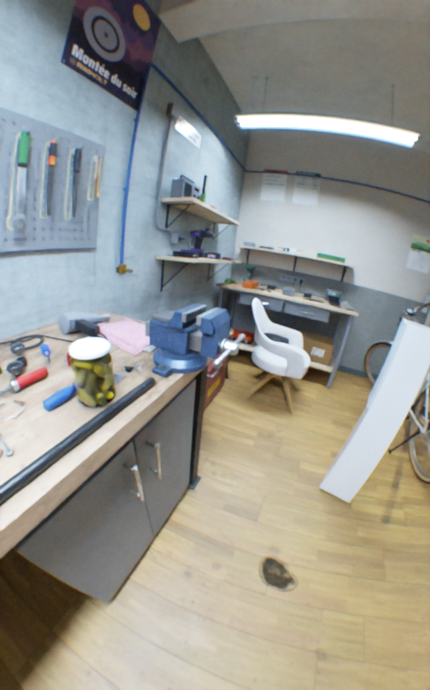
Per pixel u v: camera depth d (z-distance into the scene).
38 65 0.341
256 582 0.647
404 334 0.775
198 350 0.621
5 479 0.221
